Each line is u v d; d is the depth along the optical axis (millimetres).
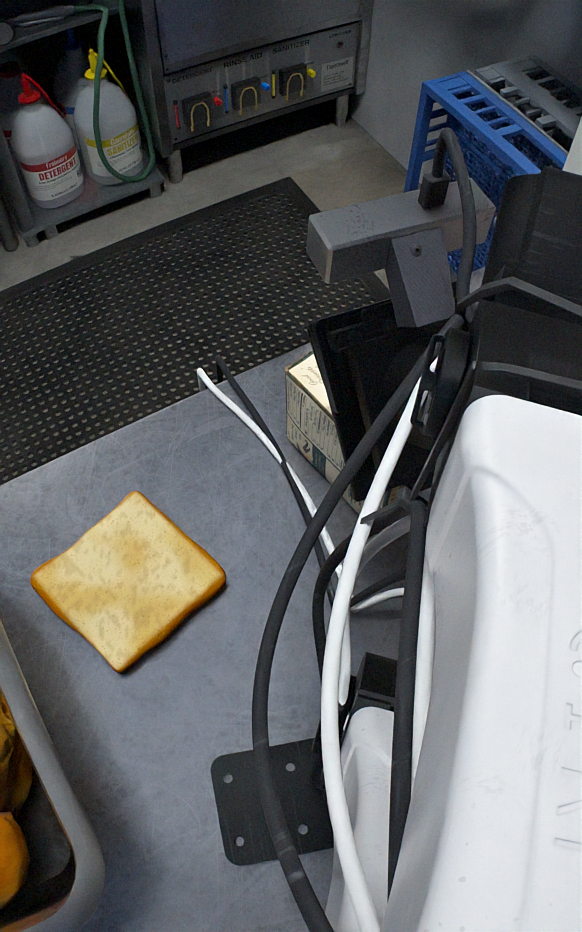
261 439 558
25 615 496
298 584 506
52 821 428
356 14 1653
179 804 435
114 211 1838
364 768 276
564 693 124
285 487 543
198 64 1596
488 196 1356
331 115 2030
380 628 490
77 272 1723
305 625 492
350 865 173
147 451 559
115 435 566
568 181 246
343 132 1990
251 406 570
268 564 514
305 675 475
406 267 331
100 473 550
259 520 530
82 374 1583
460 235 342
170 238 1772
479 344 195
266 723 231
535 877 100
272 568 512
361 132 1989
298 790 430
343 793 194
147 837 425
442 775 129
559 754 115
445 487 191
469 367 206
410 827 143
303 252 1741
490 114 1233
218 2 1461
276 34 1601
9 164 1549
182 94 1637
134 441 563
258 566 513
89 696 469
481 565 152
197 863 417
